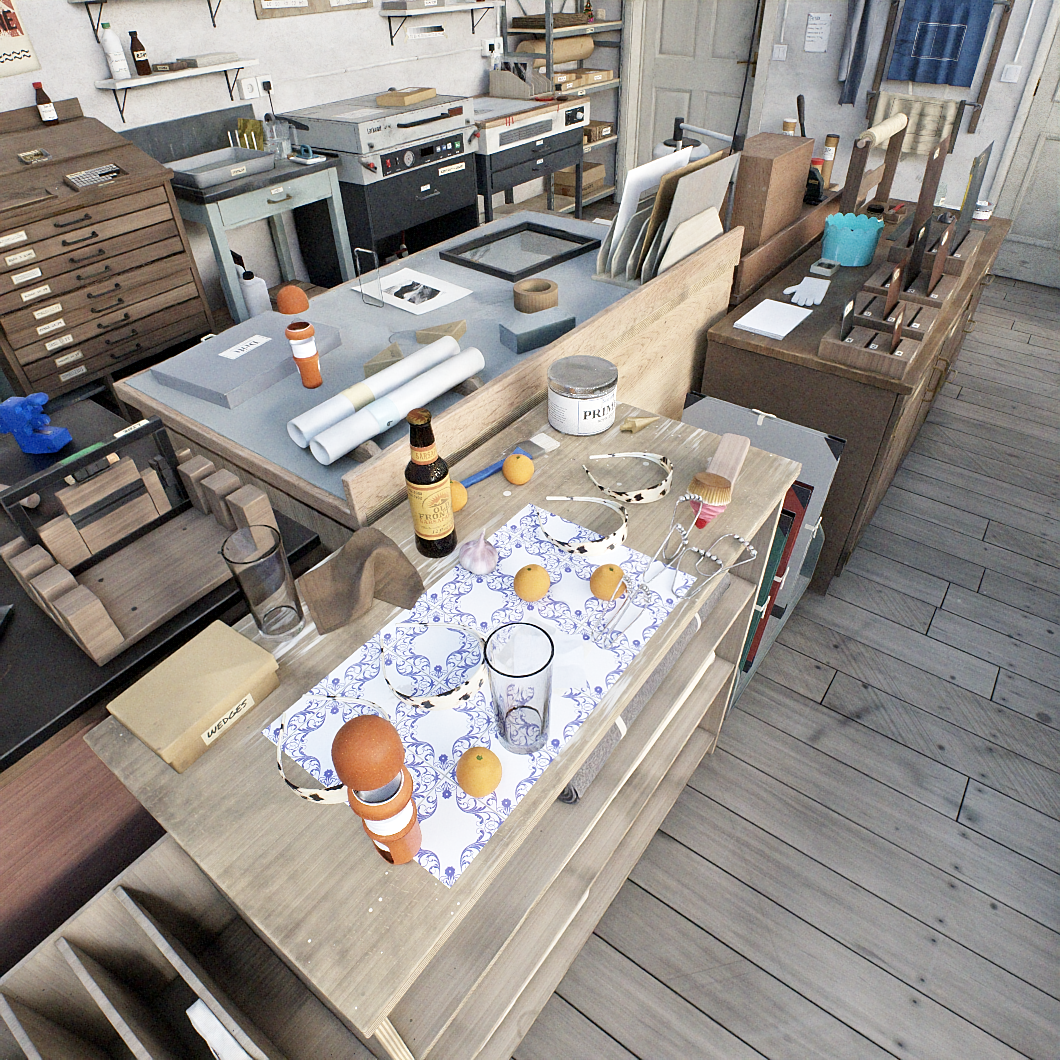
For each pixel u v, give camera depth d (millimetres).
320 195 3067
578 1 4738
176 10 2817
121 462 976
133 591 954
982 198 4008
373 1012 576
